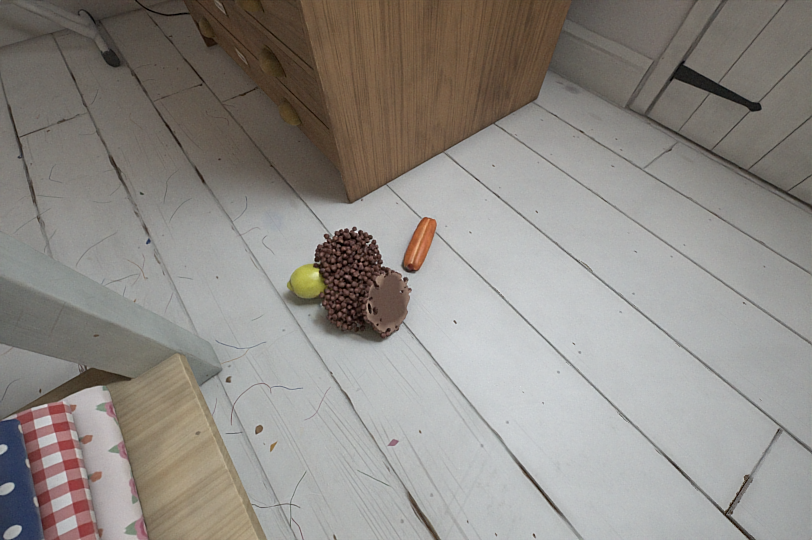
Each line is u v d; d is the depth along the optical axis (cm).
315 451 53.3
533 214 78.1
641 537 47.8
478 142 91.1
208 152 89.3
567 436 54.4
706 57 78.5
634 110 97.2
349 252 60.0
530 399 57.3
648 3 82.6
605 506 49.6
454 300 66.9
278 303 66.6
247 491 50.7
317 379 59.1
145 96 102.2
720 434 54.5
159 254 72.8
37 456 32.9
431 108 74.1
